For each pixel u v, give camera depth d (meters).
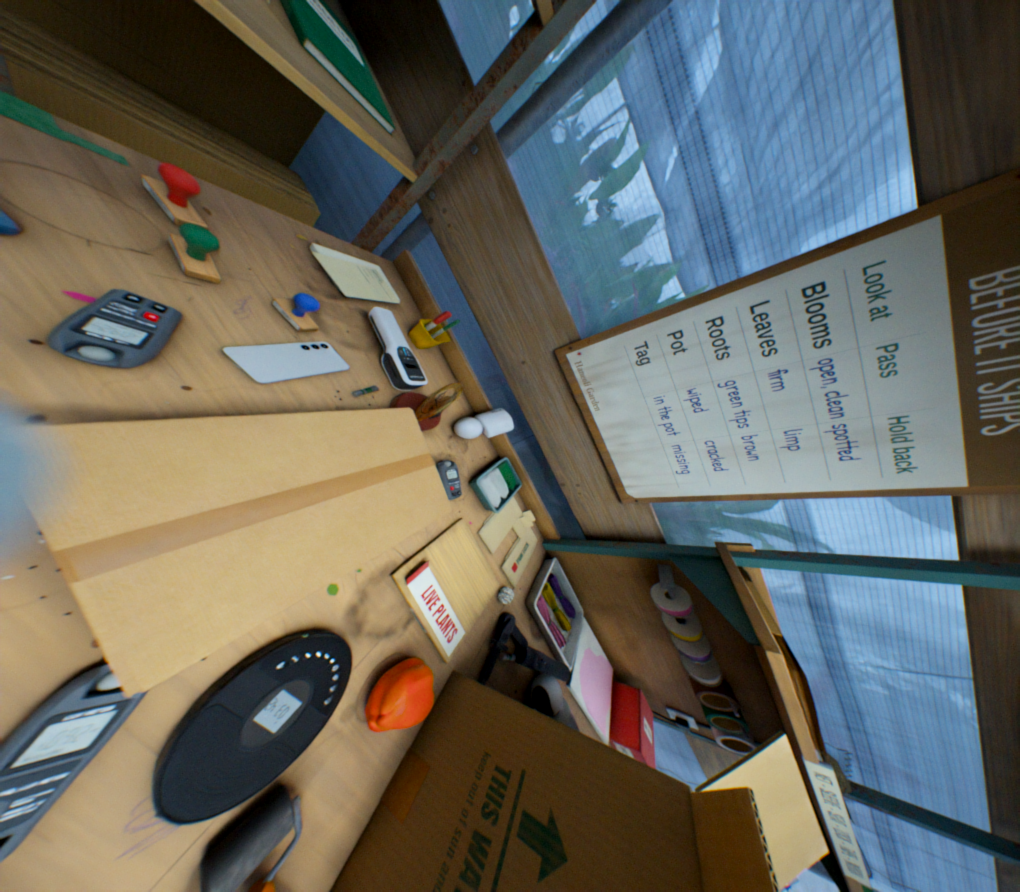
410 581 0.410
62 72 0.356
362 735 0.315
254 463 0.237
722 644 0.671
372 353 0.509
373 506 0.315
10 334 0.213
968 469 0.391
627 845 0.230
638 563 0.681
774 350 0.431
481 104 0.419
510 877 0.233
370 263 0.563
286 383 0.368
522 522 0.744
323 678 0.284
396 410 0.388
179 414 0.275
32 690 0.179
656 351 0.507
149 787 0.201
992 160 0.292
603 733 0.732
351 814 0.286
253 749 0.232
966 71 0.279
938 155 0.305
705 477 0.566
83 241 0.259
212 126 0.495
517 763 0.303
